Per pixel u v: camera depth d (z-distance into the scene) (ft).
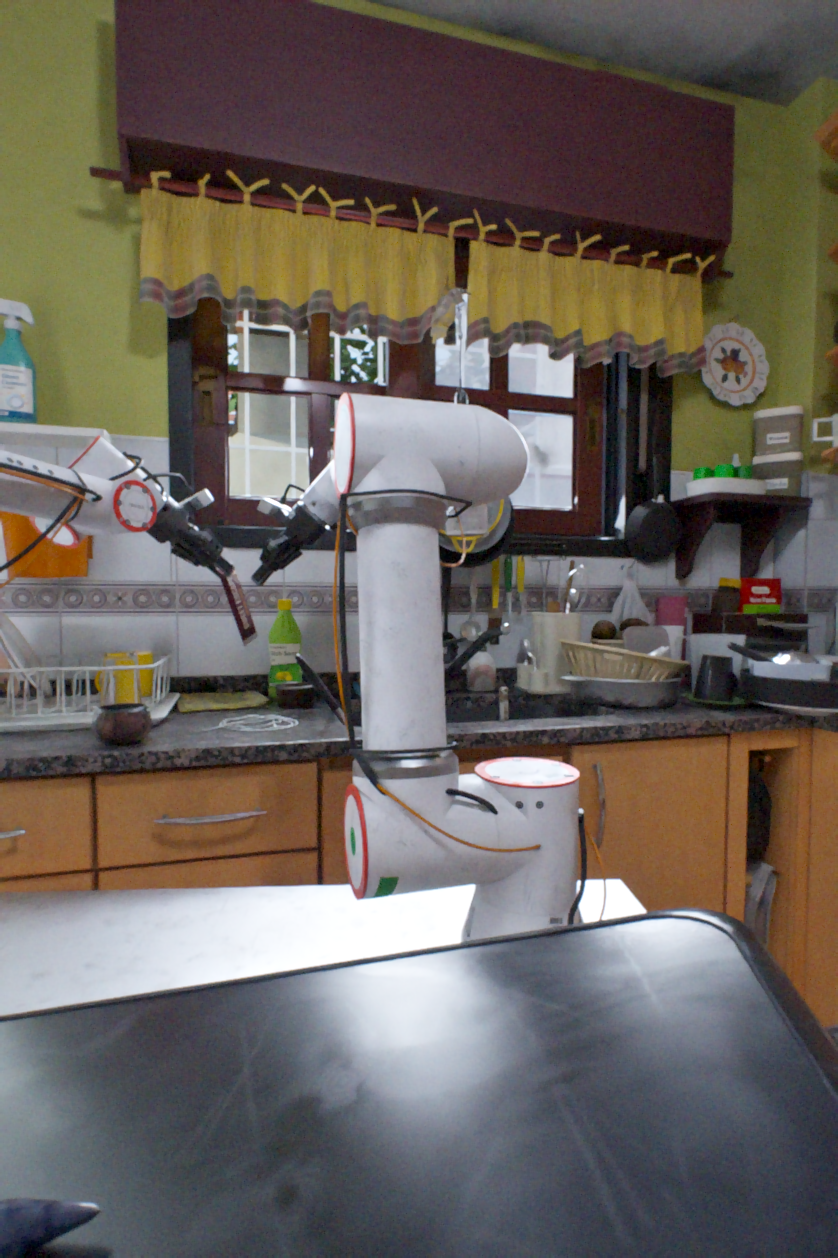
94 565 4.842
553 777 2.292
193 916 2.682
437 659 2.236
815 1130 0.347
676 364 5.583
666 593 6.169
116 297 4.823
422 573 2.218
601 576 5.978
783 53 5.695
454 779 2.193
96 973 2.272
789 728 4.319
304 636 5.279
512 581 5.743
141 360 4.888
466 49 4.766
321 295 4.682
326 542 5.253
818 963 4.426
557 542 5.767
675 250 5.607
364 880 2.033
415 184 4.717
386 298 4.904
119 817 3.297
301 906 2.772
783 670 4.423
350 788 2.241
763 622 5.856
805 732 4.438
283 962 2.344
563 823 2.232
